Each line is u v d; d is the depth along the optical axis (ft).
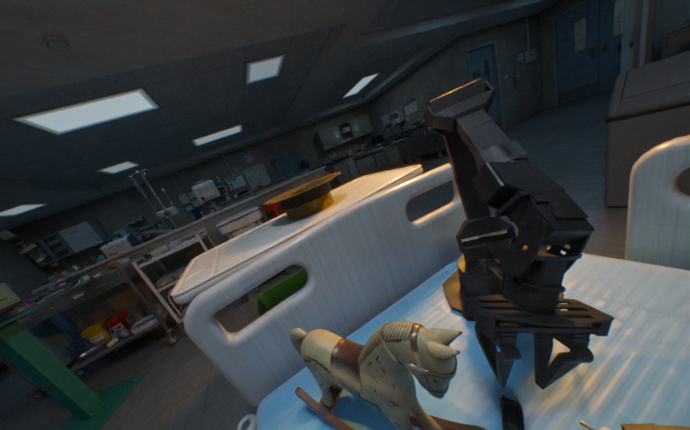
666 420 0.813
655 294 1.204
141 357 6.882
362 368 0.812
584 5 15.893
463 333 1.421
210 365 5.237
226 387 4.418
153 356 6.654
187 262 7.757
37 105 6.541
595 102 14.897
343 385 0.887
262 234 2.428
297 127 22.669
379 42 10.832
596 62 16.569
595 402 0.922
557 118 14.904
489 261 1.055
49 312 5.672
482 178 0.931
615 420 0.858
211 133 15.220
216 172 20.858
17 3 3.628
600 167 6.680
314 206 2.332
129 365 6.715
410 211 9.502
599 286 1.359
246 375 1.666
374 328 1.743
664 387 0.886
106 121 8.751
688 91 3.578
